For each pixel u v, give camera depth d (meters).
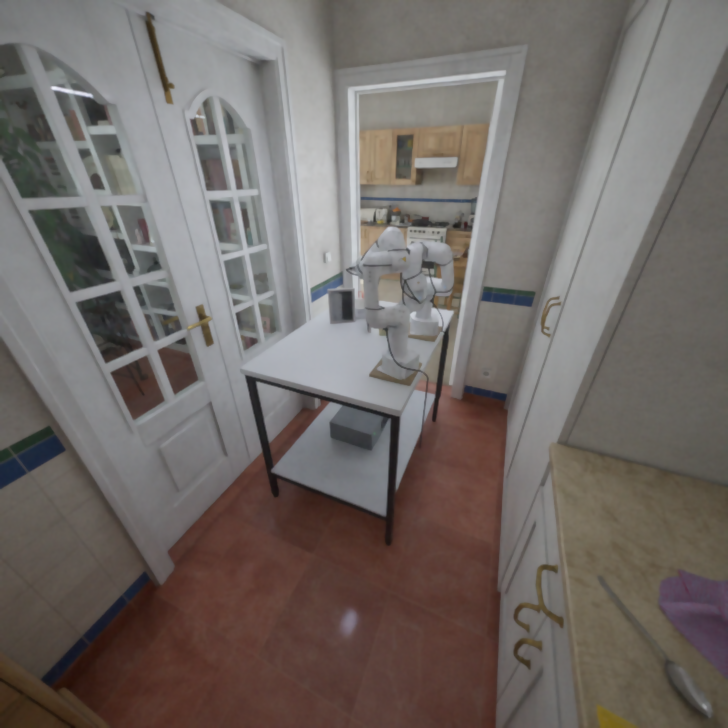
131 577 1.317
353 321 1.817
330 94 1.908
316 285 2.171
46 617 1.065
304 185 1.844
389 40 1.749
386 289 5.137
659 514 0.764
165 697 1.150
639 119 0.901
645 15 1.108
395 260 1.119
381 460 1.769
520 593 1.067
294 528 1.670
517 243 1.952
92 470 1.079
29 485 0.948
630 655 0.545
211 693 1.156
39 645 1.065
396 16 1.695
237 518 1.720
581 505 0.782
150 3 1.005
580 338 0.980
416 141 4.642
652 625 0.581
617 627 0.577
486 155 1.940
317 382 1.292
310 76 1.717
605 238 0.955
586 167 1.510
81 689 1.174
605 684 0.515
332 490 1.602
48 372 0.925
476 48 1.632
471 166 4.526
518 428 1.756
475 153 4.440
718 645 0.558
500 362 2.346
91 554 1.151
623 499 0.797
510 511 1.529
